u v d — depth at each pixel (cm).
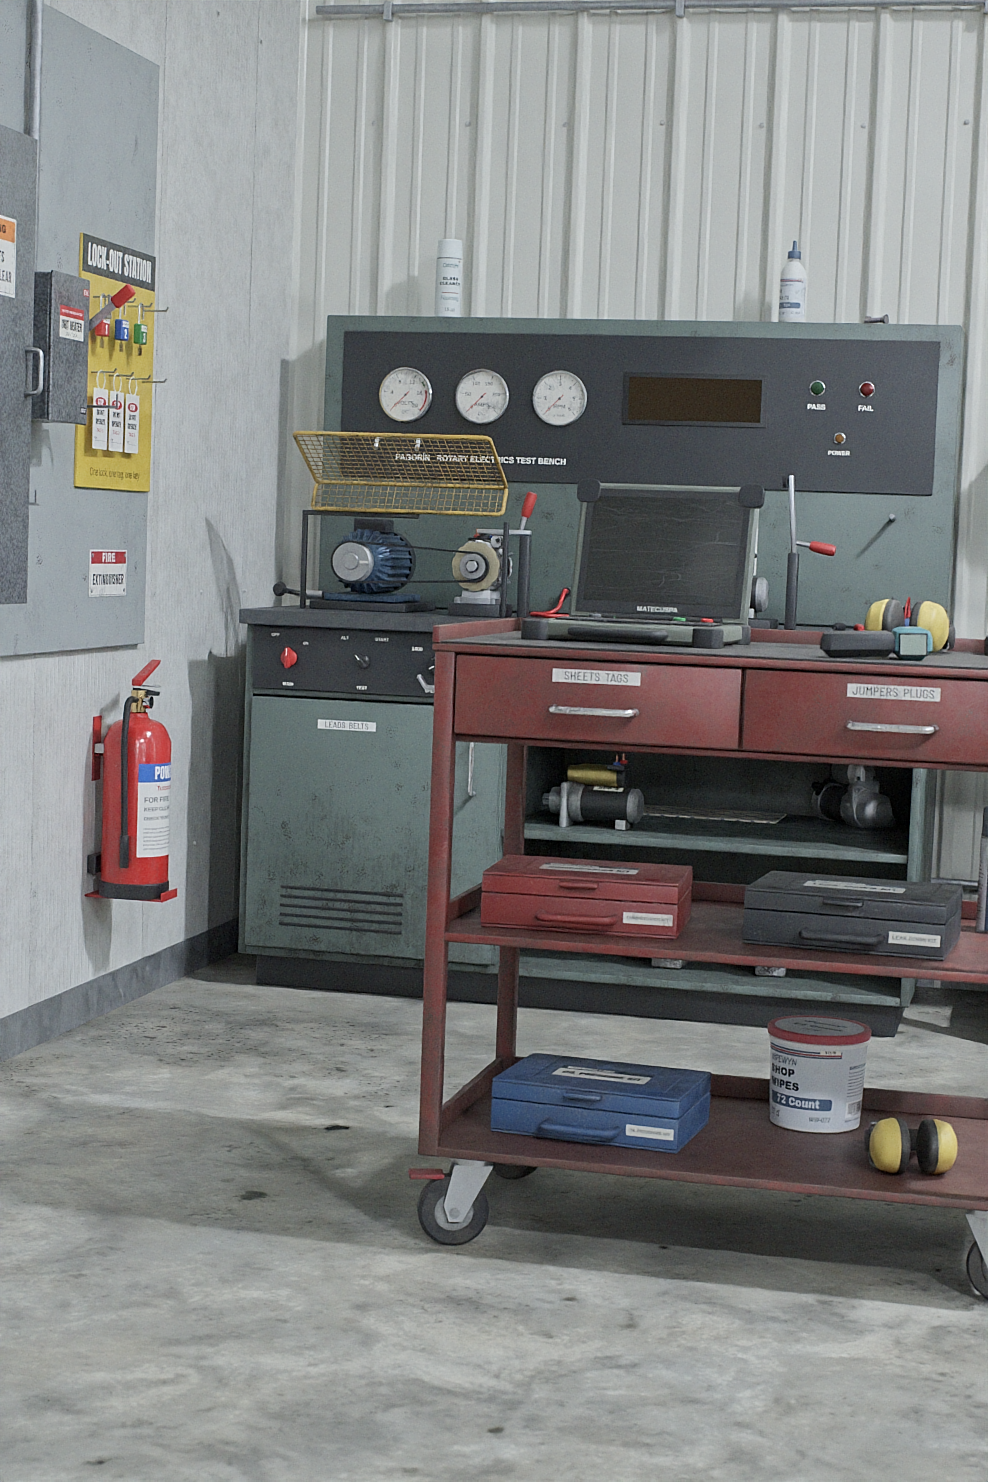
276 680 548.5
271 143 593.7
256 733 549.3
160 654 541.1
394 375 593.8
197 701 566.2
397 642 540.8
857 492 569.0
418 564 596.9
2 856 465.4
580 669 342.1
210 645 572.6
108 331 486.7
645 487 385.6
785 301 573.8
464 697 346.6
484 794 537.3
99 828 512.2
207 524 565.7
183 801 561.0
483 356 588.2
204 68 545.7
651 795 600.6
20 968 476.6
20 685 468.9
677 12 583.3
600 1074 368.8
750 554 378.5
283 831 549.6
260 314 593.4
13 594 433.0
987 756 329.3
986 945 356.9
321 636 545.1
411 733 540.3
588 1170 348.1
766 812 591.1
